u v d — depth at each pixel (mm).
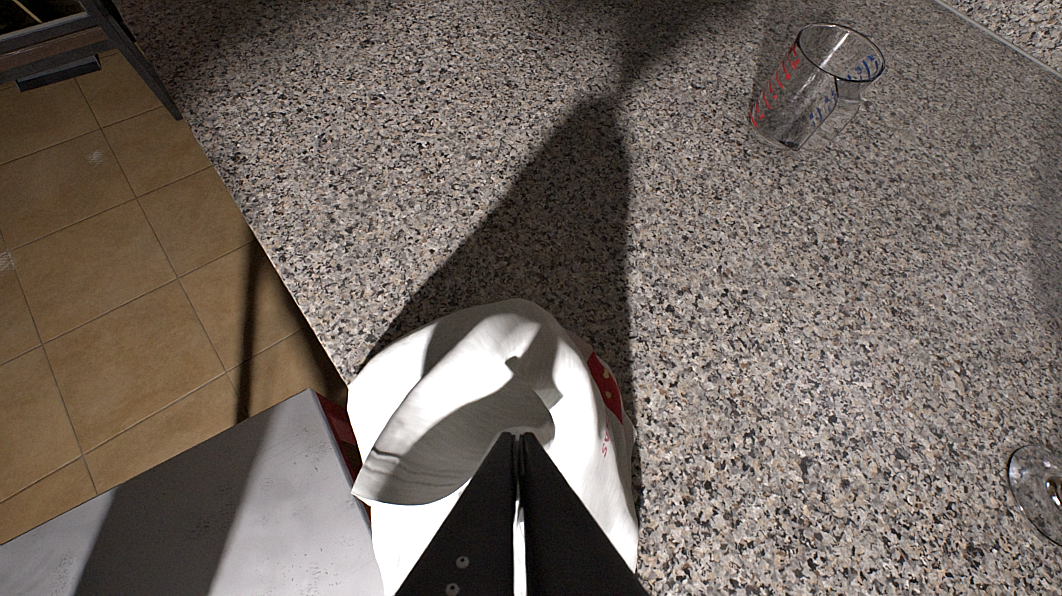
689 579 252
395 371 258
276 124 369
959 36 514
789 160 403
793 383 309
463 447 183
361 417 274
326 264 318
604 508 223
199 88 379
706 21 484
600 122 403
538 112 402
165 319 1151
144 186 1318
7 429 1010
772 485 278
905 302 347
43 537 347
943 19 526
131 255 1220
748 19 492
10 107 1401
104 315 1142
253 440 391
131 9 414
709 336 319
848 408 305
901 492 283
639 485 271
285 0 438
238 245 1261
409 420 183
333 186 347
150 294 1177
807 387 309
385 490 166
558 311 317
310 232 328
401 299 311
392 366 259
